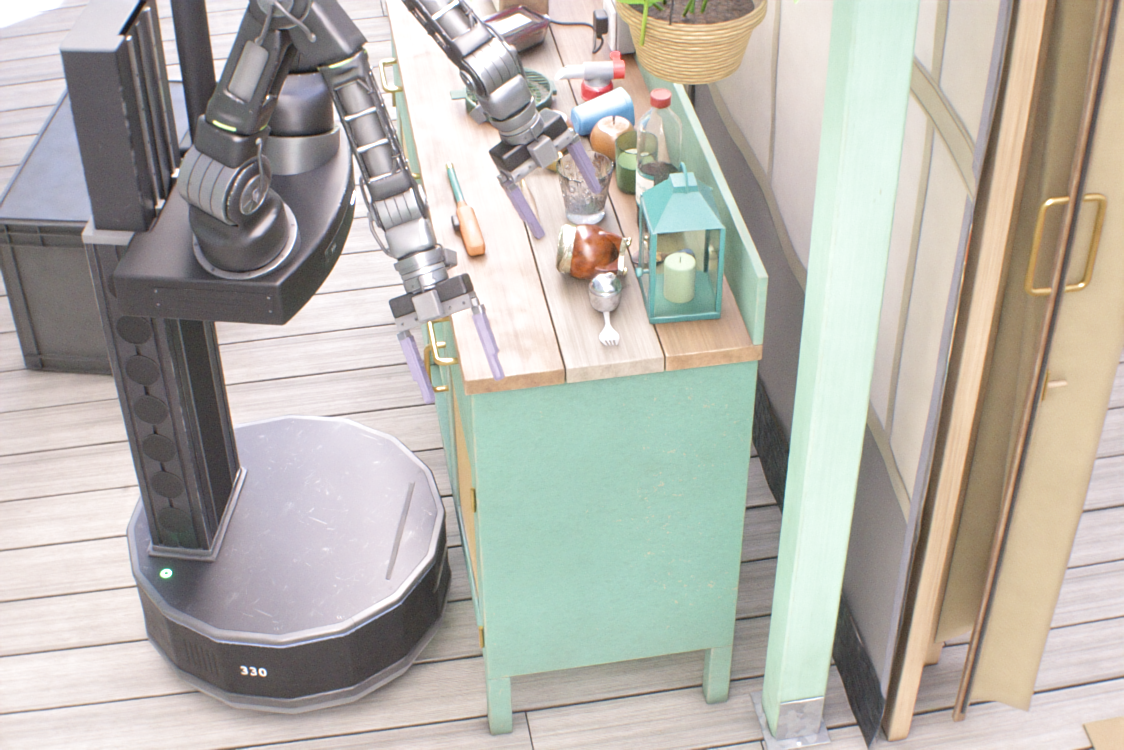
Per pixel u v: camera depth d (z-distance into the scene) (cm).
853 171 234.7
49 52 506.3
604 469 277.8
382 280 419.5
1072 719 317.0
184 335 291.7
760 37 336.7
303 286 264.0
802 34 308.2
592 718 320.0
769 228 351.4
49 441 377.9
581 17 341.3
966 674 303.8
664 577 296.8
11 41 512.3
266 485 330.9
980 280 245.0
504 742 316.0
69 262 374.8
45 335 389.7
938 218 252.7
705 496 285.7
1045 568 287.3
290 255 261.2
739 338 266.3
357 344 401.6
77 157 386.3
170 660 319.5
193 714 321.1
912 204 263.8
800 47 311.0
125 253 264.2
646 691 324.8
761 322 262.1
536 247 284.2
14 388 391.5
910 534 278.2
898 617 290.1
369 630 309.0
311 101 277.9
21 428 381.2
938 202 252.2
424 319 241.2
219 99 239.6
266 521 323.6
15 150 466.4
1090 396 262.5
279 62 235.3
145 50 262.1
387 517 324.2
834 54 229.1
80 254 373.0
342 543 319.3
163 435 297.7
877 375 292.5
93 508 362.2
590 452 274.9
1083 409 264.5
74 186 377.5
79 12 524.5
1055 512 278.9
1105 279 248.8
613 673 328.0
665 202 258.5
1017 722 316.9
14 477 369.5
